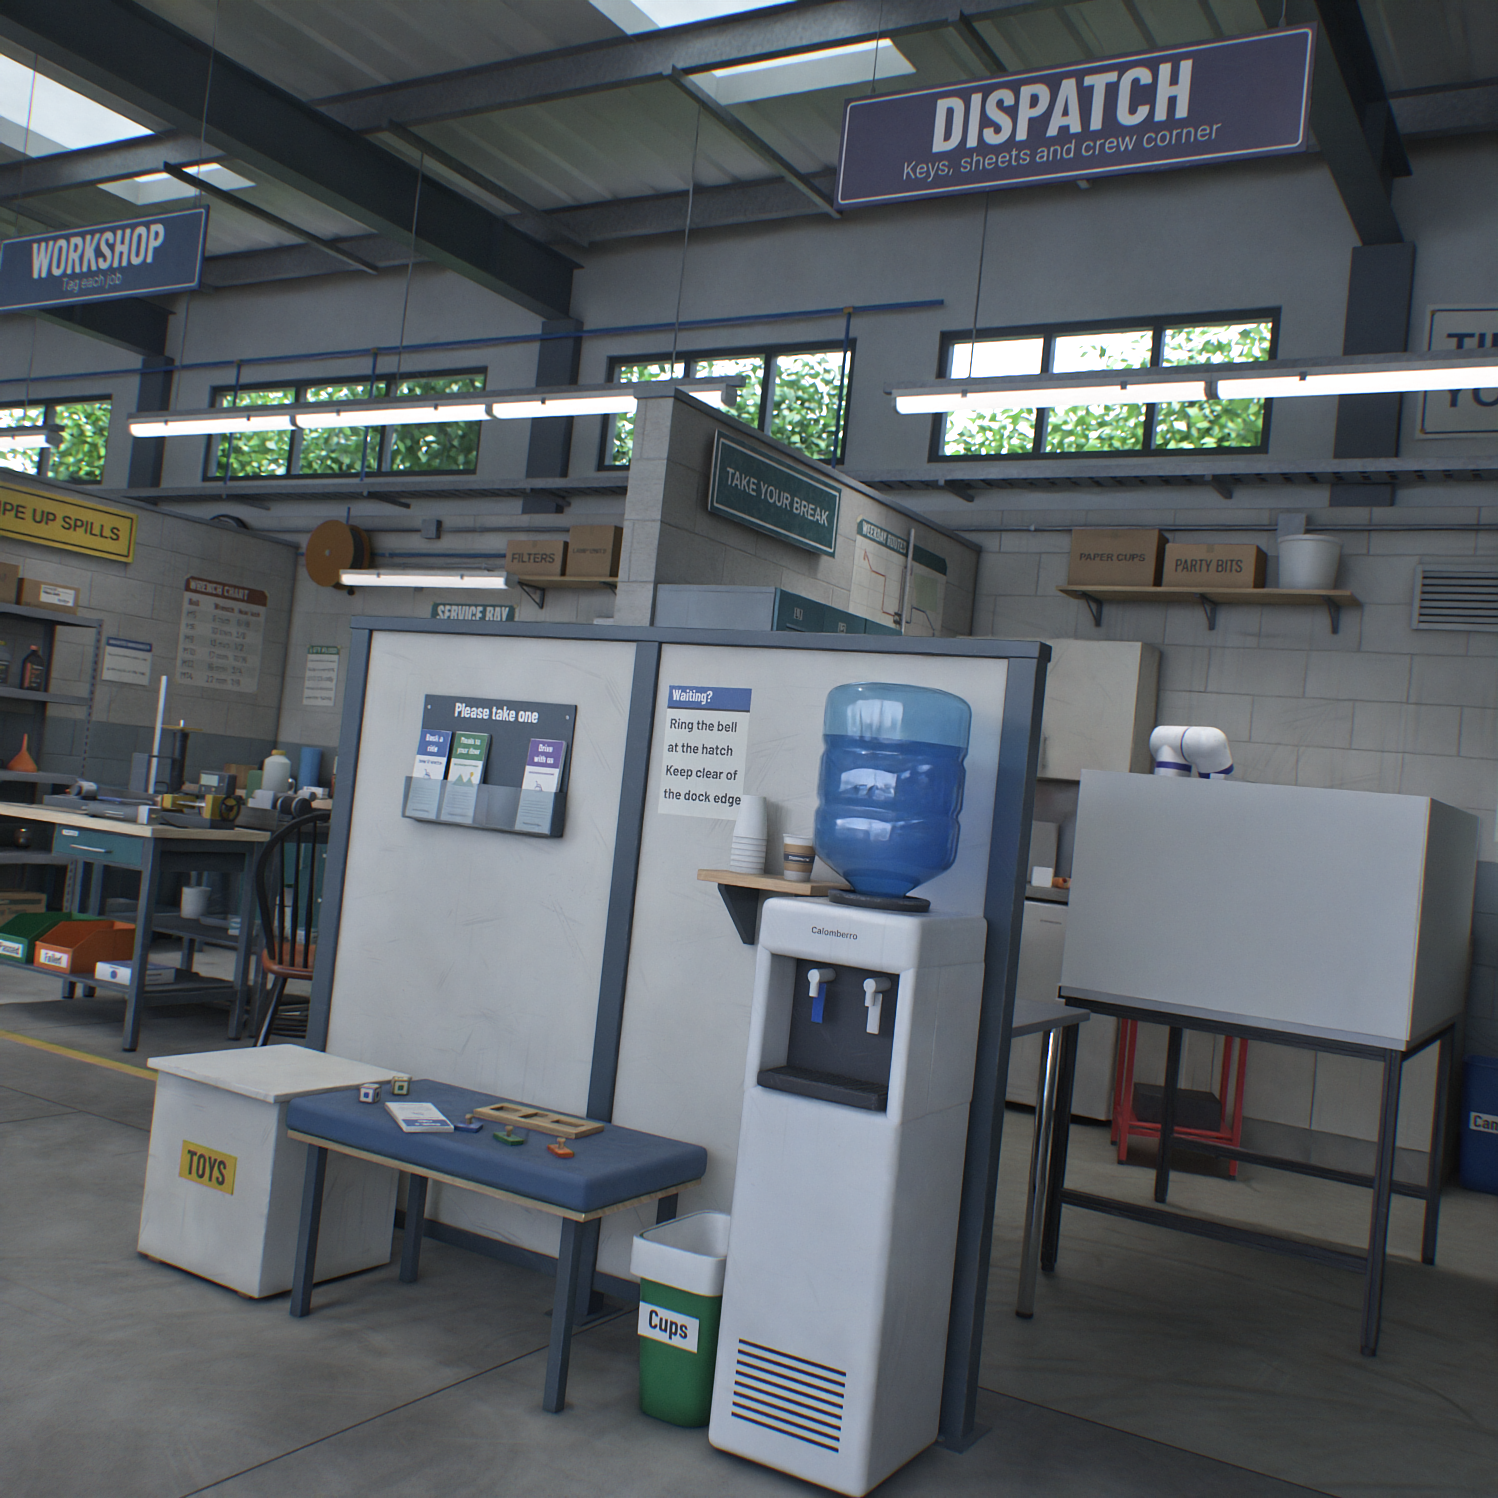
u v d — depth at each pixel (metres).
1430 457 5.873
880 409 7.495
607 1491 2.483
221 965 7.915
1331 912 3.669
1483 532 5.996
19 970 7.087
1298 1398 3.236
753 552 5.340
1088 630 6.781
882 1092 2.576
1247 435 15.697
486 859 3.535
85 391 10.724
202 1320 3.036
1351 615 6.221
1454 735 5.988
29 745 7.925
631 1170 2.850
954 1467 2.713
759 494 5.248
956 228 7.366
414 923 3.631
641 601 4.846
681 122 6.900
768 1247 2.633
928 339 7.393
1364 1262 3.581
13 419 22.817
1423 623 6.059
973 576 7.042
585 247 8.092
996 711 2.924
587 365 8.453
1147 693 6.469
